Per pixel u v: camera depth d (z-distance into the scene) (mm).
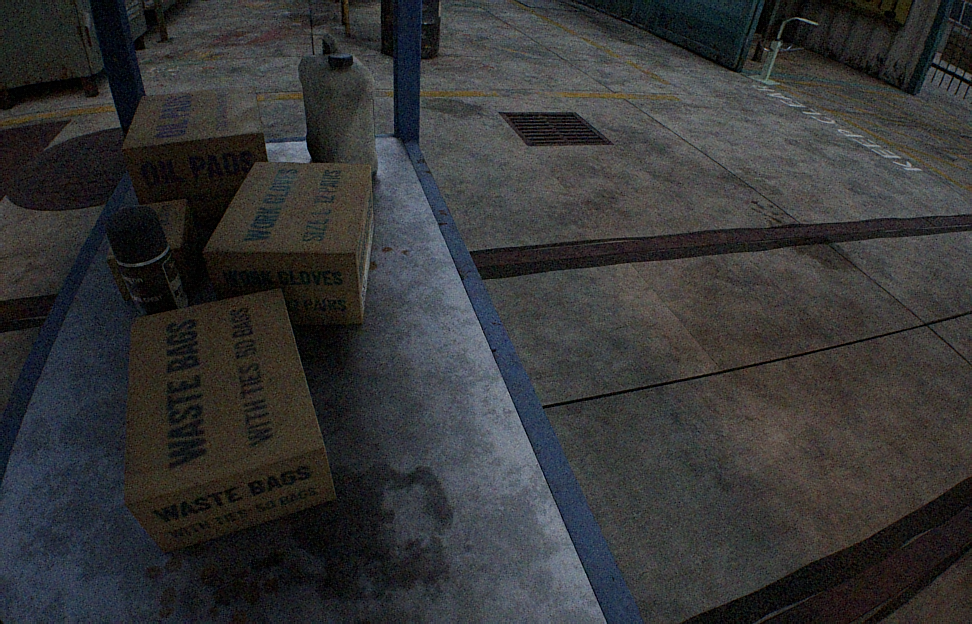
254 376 516
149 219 549
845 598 708
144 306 595
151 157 802
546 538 515
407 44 1154
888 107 3606
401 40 1144
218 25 3319
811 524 813
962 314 1389
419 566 480
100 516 472
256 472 441
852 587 723
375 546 490
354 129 1011
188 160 833
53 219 1298
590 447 904
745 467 898
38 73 1916
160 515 419
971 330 1323
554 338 1121
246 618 422
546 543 511
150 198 843
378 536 499
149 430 450
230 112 924
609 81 2911
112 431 551
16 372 881
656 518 806
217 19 3486
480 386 667
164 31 2862
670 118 2475
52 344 648
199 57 2640
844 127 2853
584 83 2810
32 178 1465
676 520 806
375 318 750
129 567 439
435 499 537
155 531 429
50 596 399
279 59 2673
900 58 4391
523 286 1260
